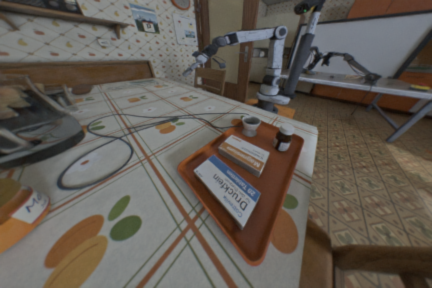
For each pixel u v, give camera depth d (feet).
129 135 0.965
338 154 3.153
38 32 2.437
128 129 1.038
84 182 0.614
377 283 1.359
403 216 1.948
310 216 1.910
